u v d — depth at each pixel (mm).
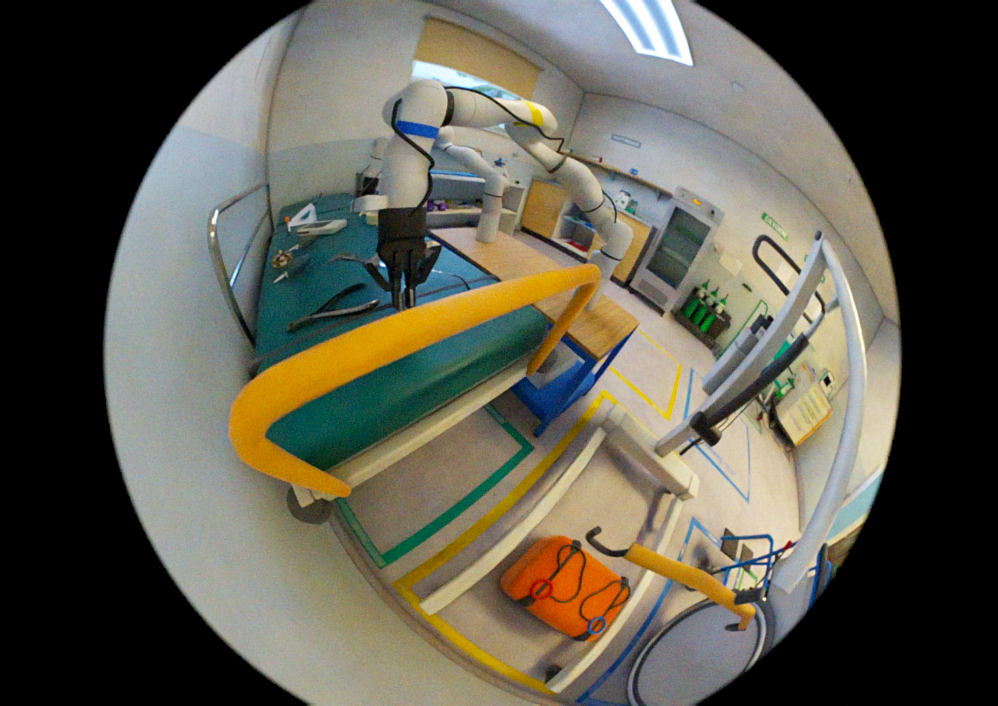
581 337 651
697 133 1229
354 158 1187
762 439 1286
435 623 358
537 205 2860
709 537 636
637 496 821
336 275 436
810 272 201
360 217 773
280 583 99
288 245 511
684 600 395
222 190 190
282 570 126
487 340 395
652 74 739
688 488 680
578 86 1686
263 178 665
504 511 709
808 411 939
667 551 613
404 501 649
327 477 188
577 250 2877
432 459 789
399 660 124
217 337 241
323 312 346
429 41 571
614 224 577
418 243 321
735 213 1454
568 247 2863
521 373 499
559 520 714
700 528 684
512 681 195
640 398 1285
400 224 264
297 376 82
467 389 427
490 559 490
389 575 446
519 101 269
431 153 1622
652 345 1806
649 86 986
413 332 125
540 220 2944
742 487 872
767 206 1044
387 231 267
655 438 848
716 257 1907
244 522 121
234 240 355
